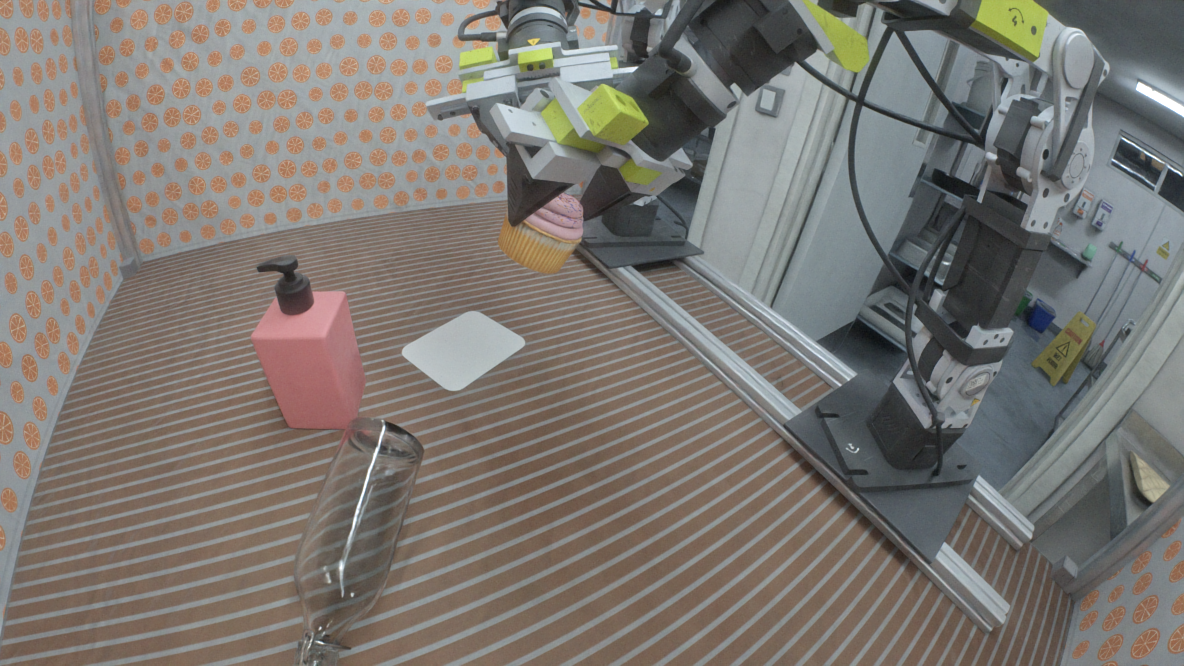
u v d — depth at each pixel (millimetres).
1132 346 544
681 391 546
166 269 539
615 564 346
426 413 442
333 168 709
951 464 439
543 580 323
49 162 260
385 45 634
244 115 550
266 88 550
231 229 639
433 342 535
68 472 229
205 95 485
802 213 1250
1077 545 644
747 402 542
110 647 145
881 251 383
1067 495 636
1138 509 371
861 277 1845
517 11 338
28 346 226
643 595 326
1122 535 275
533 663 266
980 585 317
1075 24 1628
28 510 173
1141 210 2391
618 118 201
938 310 373
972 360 328
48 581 145
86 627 143
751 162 1277
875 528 407
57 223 292
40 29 180
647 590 330
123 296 457
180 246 583
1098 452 610
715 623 312
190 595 216
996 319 305
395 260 683
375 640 250
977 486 432
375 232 754
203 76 465
